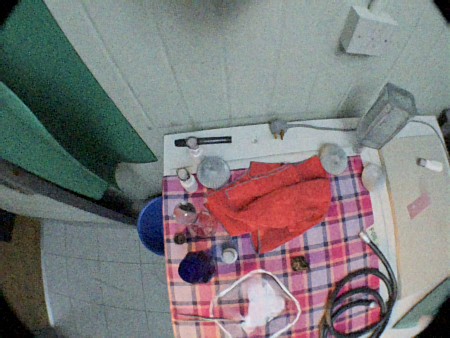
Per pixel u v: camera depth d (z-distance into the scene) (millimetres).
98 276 1192
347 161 533
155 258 1231
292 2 282
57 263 1218
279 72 438
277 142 566
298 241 478
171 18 299
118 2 250
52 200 572
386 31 276
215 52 379
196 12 295
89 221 1014
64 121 452
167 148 579
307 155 547
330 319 379
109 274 1198
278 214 478
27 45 248
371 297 406
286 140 566
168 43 346
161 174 932
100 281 1180
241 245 484
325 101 540
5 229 1208
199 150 502
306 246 472
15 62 249
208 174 508
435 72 391
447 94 473
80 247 1262
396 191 481
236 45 367
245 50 379
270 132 576
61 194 586
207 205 518
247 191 503
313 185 484
